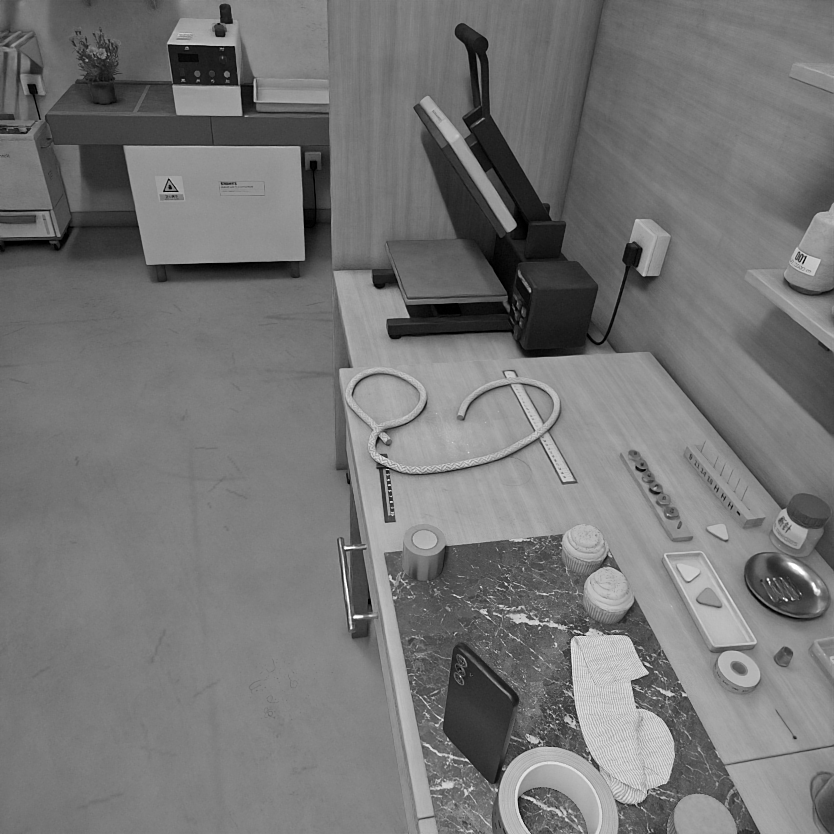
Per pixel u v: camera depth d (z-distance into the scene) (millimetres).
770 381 1072
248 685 1624
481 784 696
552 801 687
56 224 3294
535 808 680
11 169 3110
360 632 1729
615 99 1491
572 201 1742
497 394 1248
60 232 3334
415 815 683
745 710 781
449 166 1688
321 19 3258
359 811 1417
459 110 1610
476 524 987
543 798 688
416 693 771
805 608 895
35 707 1552
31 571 1849
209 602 1803
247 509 2077
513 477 1072
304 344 2837
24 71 3167
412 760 714
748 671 803
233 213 3033
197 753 1491
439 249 1663
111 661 1653
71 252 3387
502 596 884
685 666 822
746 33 1073
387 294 1701
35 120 3298
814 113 950
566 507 1025
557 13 1521
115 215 3631
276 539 1989
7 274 3169
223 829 1375
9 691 1578
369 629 1766
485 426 1171
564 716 759
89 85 2802
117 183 3542
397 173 1675
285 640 1726
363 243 1770
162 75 3280
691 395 1285
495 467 1088
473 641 829
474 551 942
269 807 1413
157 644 1696
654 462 1121
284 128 2855
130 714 1552
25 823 1363
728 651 823
